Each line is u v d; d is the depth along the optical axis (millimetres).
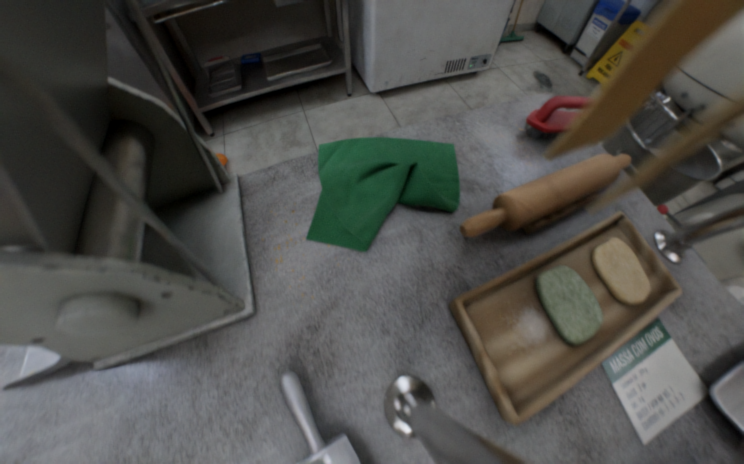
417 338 313
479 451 90
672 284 311
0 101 87
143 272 180
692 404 260
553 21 2351
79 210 185
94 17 162
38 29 104
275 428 268
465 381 289
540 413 270
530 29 2630
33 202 114
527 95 2008
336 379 292
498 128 492
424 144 466
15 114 95
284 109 1894
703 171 493
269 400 281
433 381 290
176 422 266
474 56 1878
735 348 292
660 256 360
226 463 250
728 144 1476
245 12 1663
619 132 553
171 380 287
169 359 298
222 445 258
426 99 1943
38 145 114
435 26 1572
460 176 433
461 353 304
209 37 1697
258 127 1803
